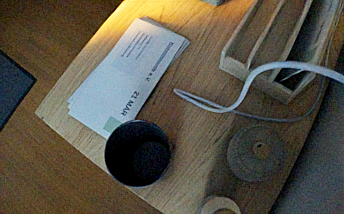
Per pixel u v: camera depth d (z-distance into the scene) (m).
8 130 1.328
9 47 1.552
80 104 0.405
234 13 0.444
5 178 1.228
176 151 0.370
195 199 0.343
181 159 0.365
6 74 1.466
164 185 0.354
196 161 0.361
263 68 0.191
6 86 1.432
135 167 0.366
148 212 1.099
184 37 0.427
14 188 1.203
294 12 0.423
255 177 0.283
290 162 0.343
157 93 0.405
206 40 0.430
